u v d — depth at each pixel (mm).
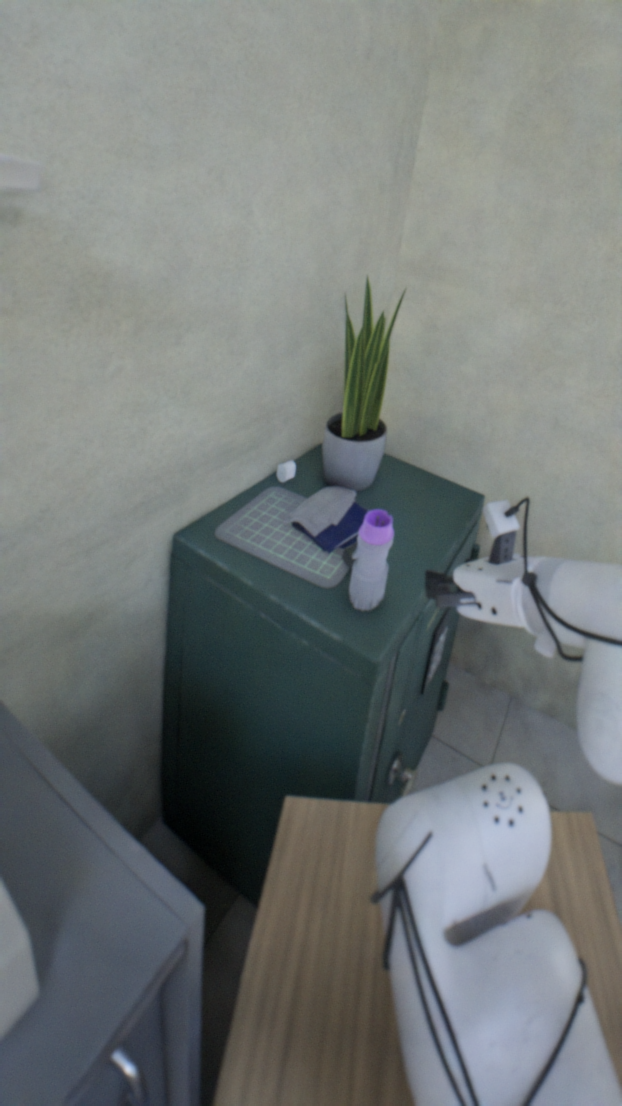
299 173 924
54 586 637
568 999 318
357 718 676
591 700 355
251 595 740
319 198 999
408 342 1404
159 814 931
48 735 665
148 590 797
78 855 402
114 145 592
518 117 1225
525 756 1206
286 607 713
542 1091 280
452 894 359
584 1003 322
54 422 596
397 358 1423
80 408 625
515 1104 276
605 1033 437
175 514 820
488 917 396
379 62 1082
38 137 512
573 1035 301
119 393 674
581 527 1245
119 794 818
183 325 753
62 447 612
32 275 538
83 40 530
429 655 916
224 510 891
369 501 1006
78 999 315
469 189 1292
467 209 1299
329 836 575
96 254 602
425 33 1240
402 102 1215
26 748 475
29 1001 303
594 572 426
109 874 395
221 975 729
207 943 765
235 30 716
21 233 518
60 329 580
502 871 379
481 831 392
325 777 714
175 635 831
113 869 400
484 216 1282
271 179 860
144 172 637
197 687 821
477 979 318
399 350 1418
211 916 802
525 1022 300
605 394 1195
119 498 709
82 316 602
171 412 768
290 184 908
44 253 545
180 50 643
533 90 1204
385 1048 406
